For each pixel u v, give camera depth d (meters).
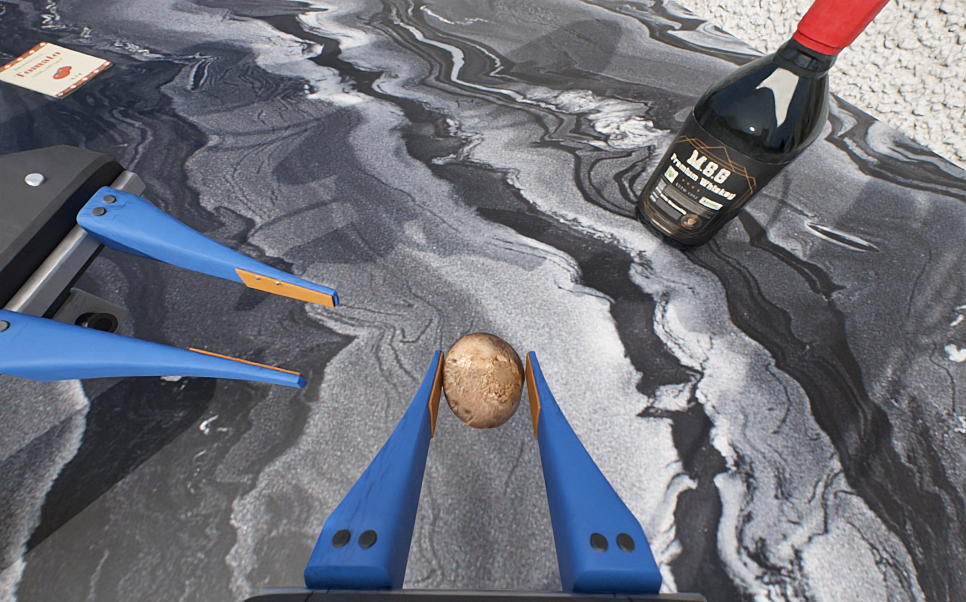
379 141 0.426
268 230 0.360
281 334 0.310
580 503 0.099
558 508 0.105
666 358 0.315
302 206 0.376
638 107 0.477
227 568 0.235
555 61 0.518
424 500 0.257
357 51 0.509
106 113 0.428
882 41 0.566
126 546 0.238
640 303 0.339
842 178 0.430
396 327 0.318
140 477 0.256
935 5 0.510
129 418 0.274
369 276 0.340
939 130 0.565
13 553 0.234
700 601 0.078
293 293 0.173
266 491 0.256
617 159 0.429
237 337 0.307
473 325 0.322
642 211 0.366
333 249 0.353
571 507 0.099
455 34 0.540
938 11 0.511
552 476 0.115
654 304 0.339
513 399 0.170
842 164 0.441
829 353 0.323
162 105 0.439
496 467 0.269
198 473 0.259
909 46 0.548
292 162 0.404
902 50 0.555
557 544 0.106
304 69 0.484
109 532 0.241
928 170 0.443
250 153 0.408
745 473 0.274
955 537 0.260
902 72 0.566
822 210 0.404
